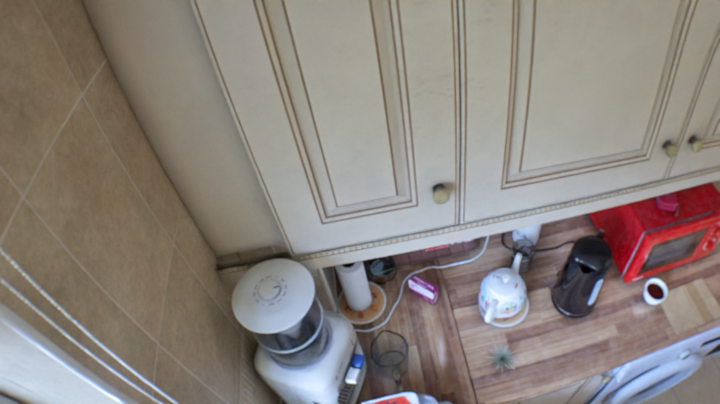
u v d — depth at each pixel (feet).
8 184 1.260
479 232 3.372
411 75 2.311
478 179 2.943
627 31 2.192
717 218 3.819
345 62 2.213
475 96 2.454
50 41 1.570
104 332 1.712
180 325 2.516
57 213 1.544
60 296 1.460
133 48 2.087
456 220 3.230
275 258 3.388
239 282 3.113
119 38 2.026
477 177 2.928
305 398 3.538
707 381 5.874
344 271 4.291
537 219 3.359
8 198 1.251
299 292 2.962
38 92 1.479
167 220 2.648
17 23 1.358
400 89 2.387
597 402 5.108
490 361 4.192
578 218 5.226
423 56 2.235
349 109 2.426
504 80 2.392
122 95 2.259
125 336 1.879
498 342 4.320
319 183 2.839
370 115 2.473
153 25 2.020
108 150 2.047
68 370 1.445
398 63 2.264
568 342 4.158
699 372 6.010
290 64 2.207
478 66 2.311
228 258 3.692
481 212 3.193
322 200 2.938
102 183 1.949
